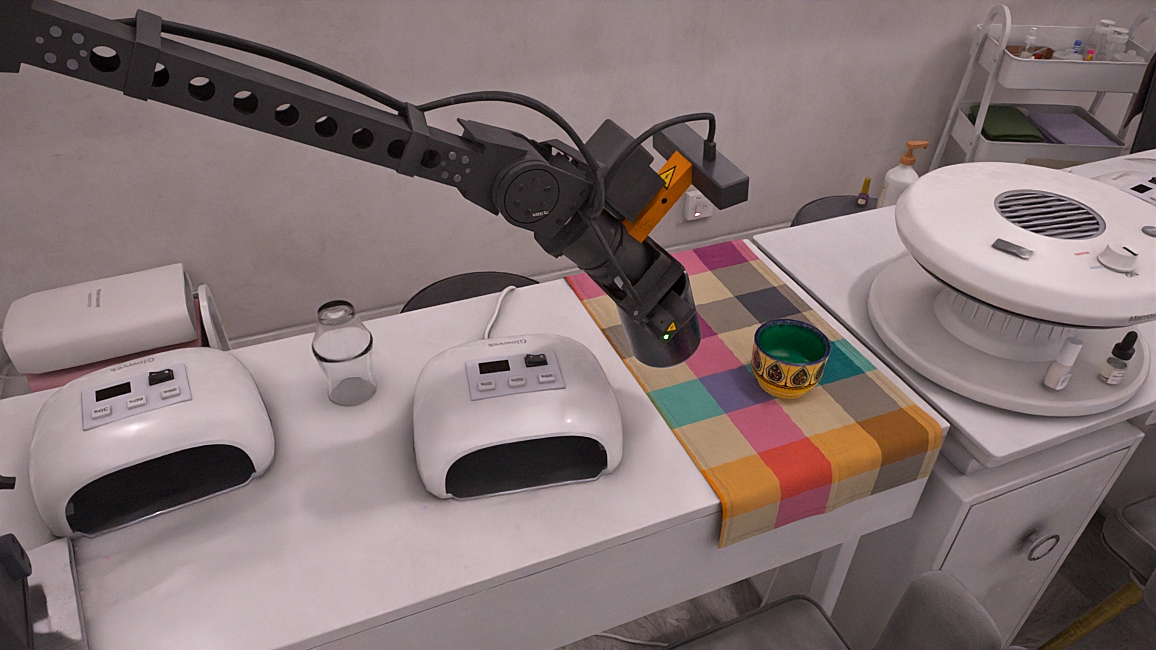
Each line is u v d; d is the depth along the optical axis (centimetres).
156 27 48.7
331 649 72.5
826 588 114.6
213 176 179.5
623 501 83.1
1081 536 173.8
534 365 85.6
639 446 89.4
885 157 258.3
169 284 148.6
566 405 81.9
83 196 171.3
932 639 90.4
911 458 92.1
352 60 176.5
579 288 113.7
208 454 87.0
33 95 157.0
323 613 72.2
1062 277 85.7
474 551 77.8
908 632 94.0
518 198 63.3
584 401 82.8
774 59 219.5
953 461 101.7
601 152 67.6
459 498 82.6
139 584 74.3
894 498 98.3
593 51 197.4
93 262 180.3
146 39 47.6
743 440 90.2
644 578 86.4
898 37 231.7
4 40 44.3
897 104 246.8
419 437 82.2
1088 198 99.1
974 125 240.7
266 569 75.8
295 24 167.8
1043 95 270.2
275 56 54.6
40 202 168.7
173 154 173.4
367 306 215.1
